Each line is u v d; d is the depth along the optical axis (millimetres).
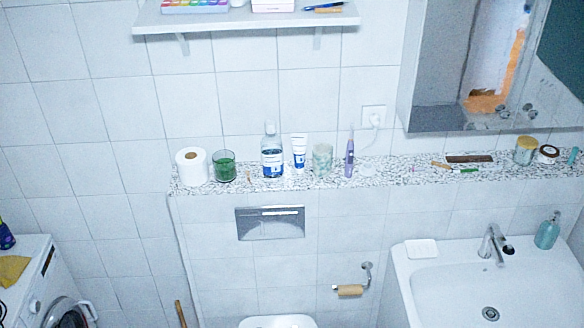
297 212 1734
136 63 1536
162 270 2179
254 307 2115
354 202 1741
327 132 1742
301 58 1554
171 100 1628
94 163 1780
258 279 1992
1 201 1878
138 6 1422
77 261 2118
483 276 1838
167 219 1978
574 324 1693
